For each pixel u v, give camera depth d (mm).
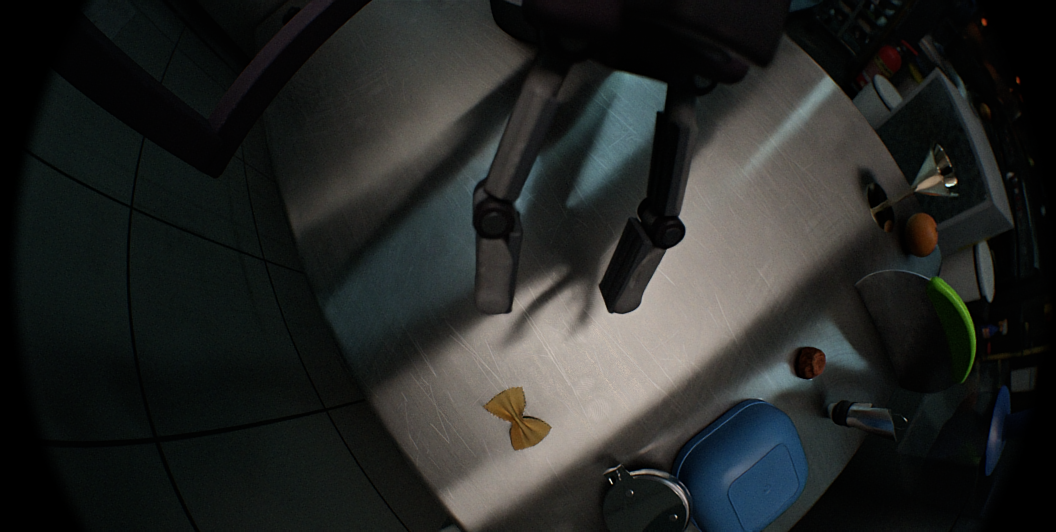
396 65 288
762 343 207
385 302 234
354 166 263
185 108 90
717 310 215
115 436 52
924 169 135
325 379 311
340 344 231
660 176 94
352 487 232
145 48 133
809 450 182
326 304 237
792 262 217
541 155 250
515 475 202
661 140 88
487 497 199
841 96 249
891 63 712
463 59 281
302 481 185
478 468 205
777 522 169
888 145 642
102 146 85
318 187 262
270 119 295
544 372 216
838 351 197
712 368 207
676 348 212
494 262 101
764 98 251
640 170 242
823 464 176
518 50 278
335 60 304
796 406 192
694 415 201
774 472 146
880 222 212
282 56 127
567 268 230
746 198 231
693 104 77
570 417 209
